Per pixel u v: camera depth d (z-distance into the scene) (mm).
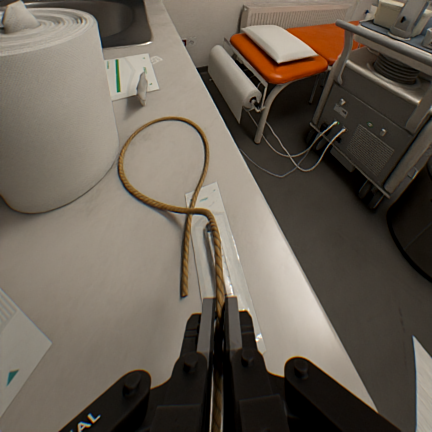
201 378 62
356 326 630
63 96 145
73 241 157
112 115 209
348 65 964
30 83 127
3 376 105
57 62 135
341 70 938
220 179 216
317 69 1148
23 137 136
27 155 142
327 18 2202
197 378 62
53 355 112
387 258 795
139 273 146
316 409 55
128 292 138
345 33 857
